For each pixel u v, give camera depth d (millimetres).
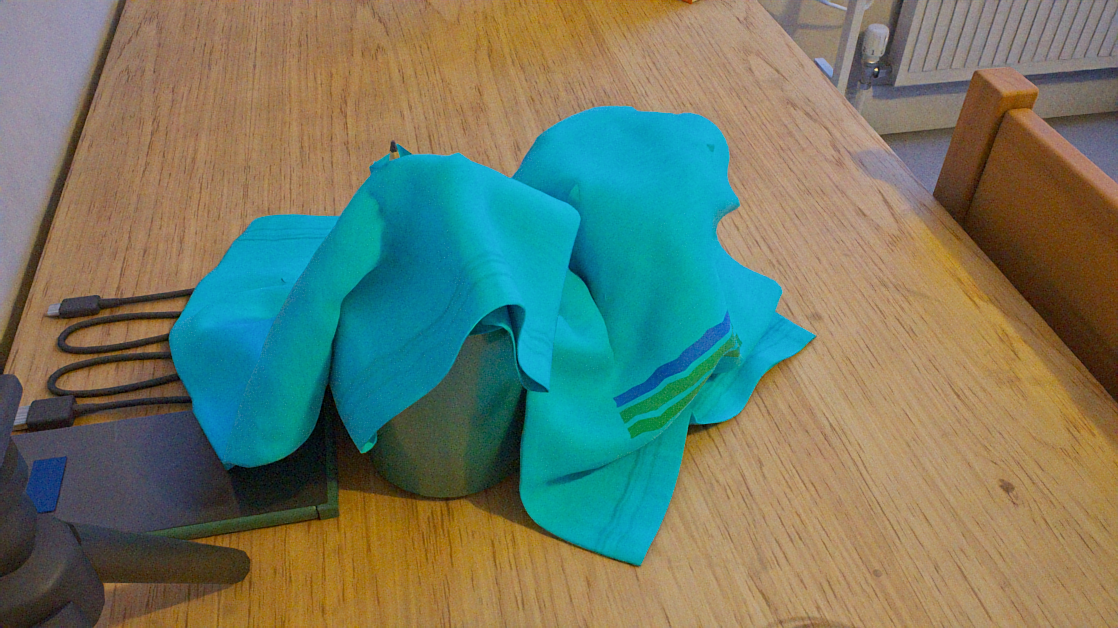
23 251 547
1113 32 1966
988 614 368
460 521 397
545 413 384
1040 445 436
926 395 459
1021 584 379
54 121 629
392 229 339
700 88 692
